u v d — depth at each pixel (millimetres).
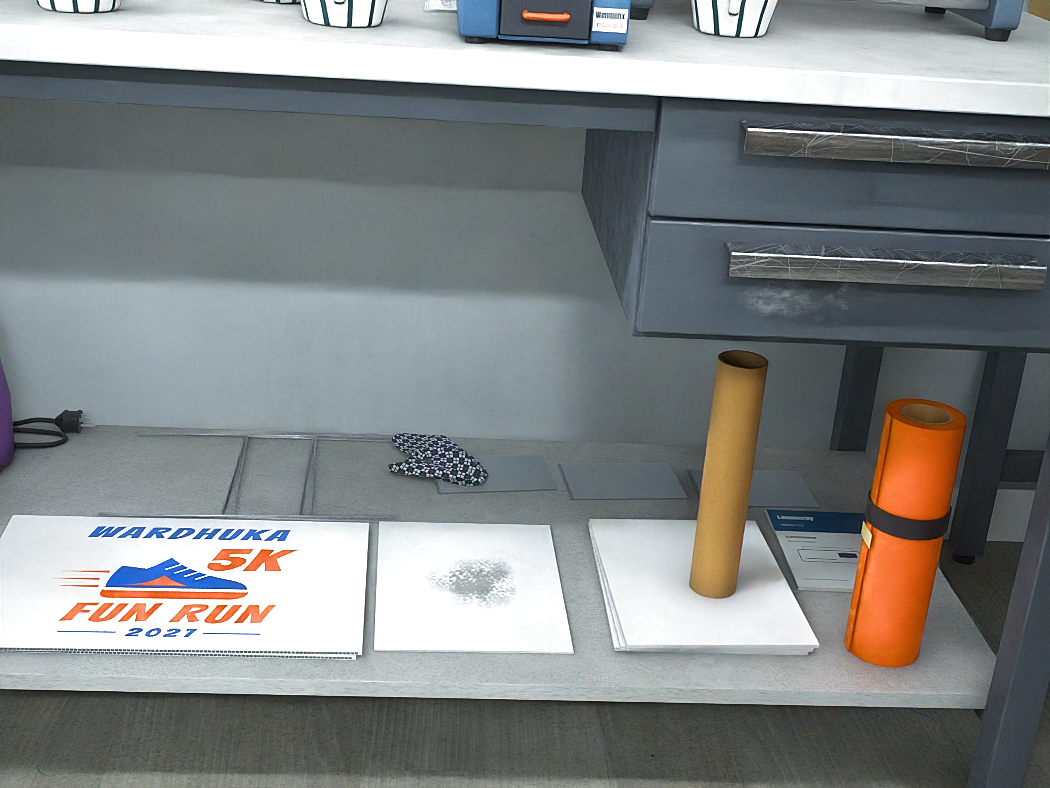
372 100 1262
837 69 1251
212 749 1739
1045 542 1477
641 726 1841
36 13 1243
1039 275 1321
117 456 2015
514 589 1744
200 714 1802
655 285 1338
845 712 1900
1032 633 1521
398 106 1265
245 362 2187
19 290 2120
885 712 1906
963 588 2230
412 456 2079
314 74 1212
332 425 2238
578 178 2102
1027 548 1515
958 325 1373
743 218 1317
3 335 2146
